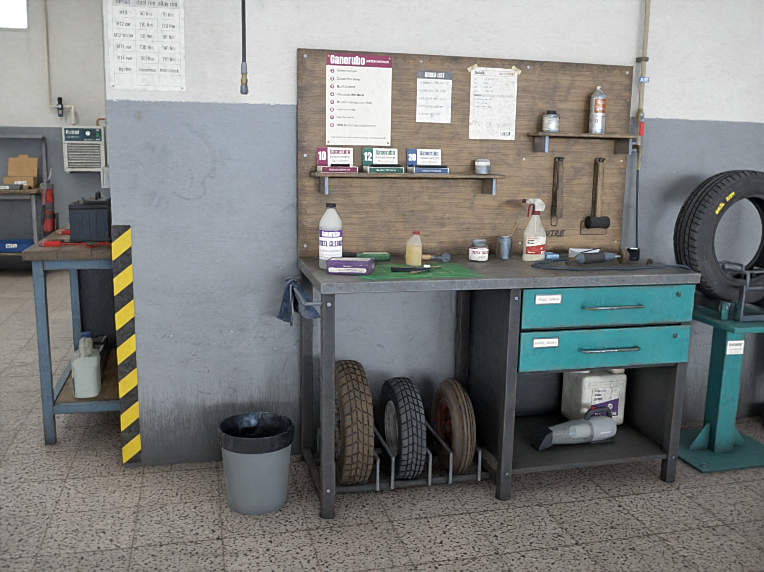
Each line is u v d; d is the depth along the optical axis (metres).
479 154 3.227
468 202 3.254
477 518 2.761
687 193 3.547
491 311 3.058
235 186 3.030
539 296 2.776
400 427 2.852
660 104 3.427
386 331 3.302
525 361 2.814
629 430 3.335
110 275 4.208
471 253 3.102
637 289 2.876
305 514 2.767
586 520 2.758
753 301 3.252
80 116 7.861
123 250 2.965
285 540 2.580
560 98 3.271
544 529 2.688
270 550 2.513
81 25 7.703
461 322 3.300
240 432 2.902
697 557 2.509
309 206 3.088
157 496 2.881
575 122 3.308
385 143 3.117
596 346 2.877
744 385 3.835
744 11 3.447
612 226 3.447
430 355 3.374
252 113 2.994
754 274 3.268
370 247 3.184
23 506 2.770
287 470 2.806
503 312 2.937
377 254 3.061
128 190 2.932
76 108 7.837
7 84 7.633
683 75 3.429
